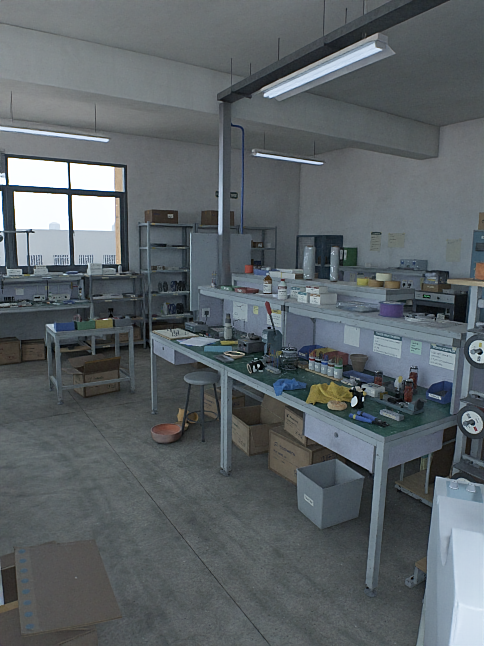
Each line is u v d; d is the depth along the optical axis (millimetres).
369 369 2944
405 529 2539
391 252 6912
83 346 6318
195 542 2414
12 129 4810
